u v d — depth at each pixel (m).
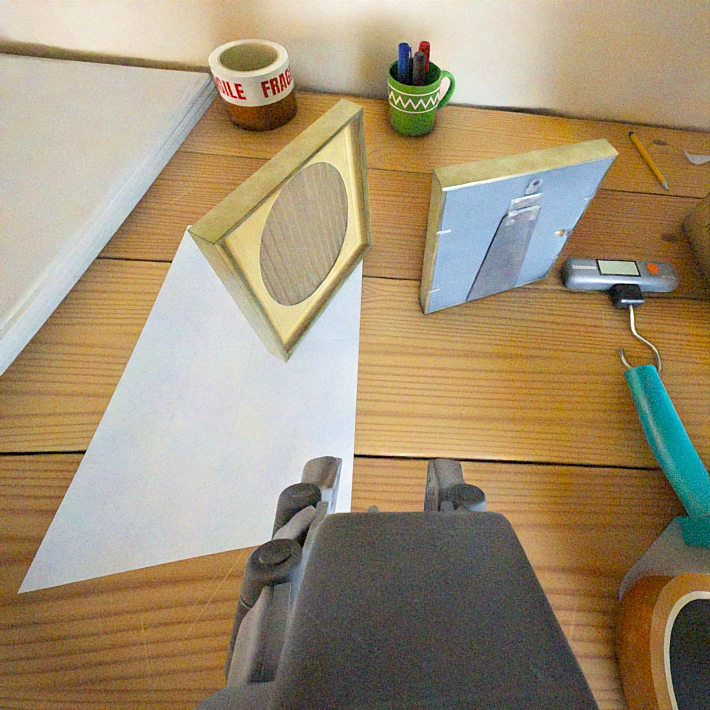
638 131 0.697
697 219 0.521
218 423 0.338
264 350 0.382
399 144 0.604
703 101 0.694
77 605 0.269
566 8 0.578
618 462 0.352
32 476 0.308
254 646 0.077
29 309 0.357
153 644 0.261
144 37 0.625
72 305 0.392
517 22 0.595
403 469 0.331
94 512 0.297
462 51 0.633
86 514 0.296
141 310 0.395
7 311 0.352
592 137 0.670
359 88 0.689
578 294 0.462
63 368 0.356
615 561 0.308
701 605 0.263
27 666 0.252
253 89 0.535
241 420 0.342
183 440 0.329
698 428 0.378
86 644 0.259
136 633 0.263
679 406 0.390
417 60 0.532
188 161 0.534
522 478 0.336
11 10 0.602
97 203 0.435
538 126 0.674
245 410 0.347
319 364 0.379
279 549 0.098
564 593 0.294
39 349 0.364
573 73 0.658
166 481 0.311
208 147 0.556
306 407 0.353
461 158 0.598
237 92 0.536
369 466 0.330
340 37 0.619
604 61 0.640
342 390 0.366
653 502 0.336
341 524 0.058
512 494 0.328
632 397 0.368
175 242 0.450
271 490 0.313
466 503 0.124
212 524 0.297
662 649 0.247
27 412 0.333
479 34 0.611
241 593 0.092
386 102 0.672
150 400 0.345
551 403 0.378
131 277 0.417
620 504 0.332
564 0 0.569
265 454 0.327
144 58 0.653
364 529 0.057
